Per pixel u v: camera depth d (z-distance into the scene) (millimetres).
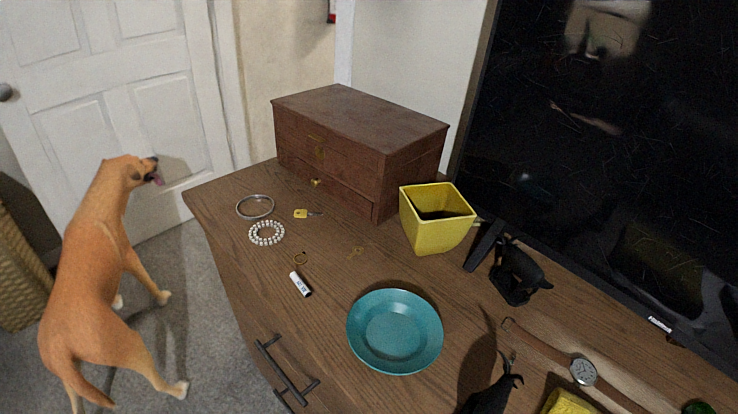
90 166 1175
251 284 422
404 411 308
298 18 1686
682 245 293
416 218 418
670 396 310
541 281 375
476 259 467
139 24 1054
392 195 509
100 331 702
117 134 1203
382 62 697
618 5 253
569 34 302
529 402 317
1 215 900
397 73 681
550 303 428
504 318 405
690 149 257
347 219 541
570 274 474
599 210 357
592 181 350
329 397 447
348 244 495
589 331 391
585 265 396
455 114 621
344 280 439
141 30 1072
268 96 1829
